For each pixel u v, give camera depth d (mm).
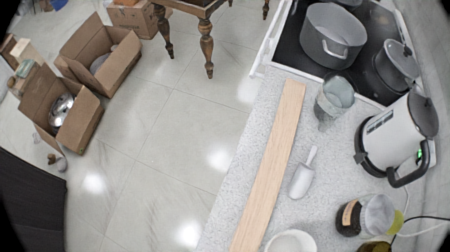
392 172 426
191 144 1492
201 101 1634
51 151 1430
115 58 1477
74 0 2508
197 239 1225
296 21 724
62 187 1194
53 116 1229
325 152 522
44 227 888
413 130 330
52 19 2335
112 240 1181
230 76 1732
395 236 407
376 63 639
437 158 441
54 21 2293
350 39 662
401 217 375
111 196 1316
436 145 463
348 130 548
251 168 506
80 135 1287
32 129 1512
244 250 415
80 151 1394
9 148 1405
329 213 457
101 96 1658
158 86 1692
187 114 1587
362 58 661
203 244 430
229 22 2020
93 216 1241
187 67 1771
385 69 592
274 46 668
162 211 1294
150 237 1215
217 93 1664
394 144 389
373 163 472
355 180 489
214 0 1083
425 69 595
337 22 664
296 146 529
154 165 1424
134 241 1194
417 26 657
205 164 1435
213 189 1366
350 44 671
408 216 432
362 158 472
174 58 1815
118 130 1527
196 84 1698
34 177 899
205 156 1458
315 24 700
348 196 472
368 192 474
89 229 1195
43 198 954
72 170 1375
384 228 310
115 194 1324
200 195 1348
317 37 565
